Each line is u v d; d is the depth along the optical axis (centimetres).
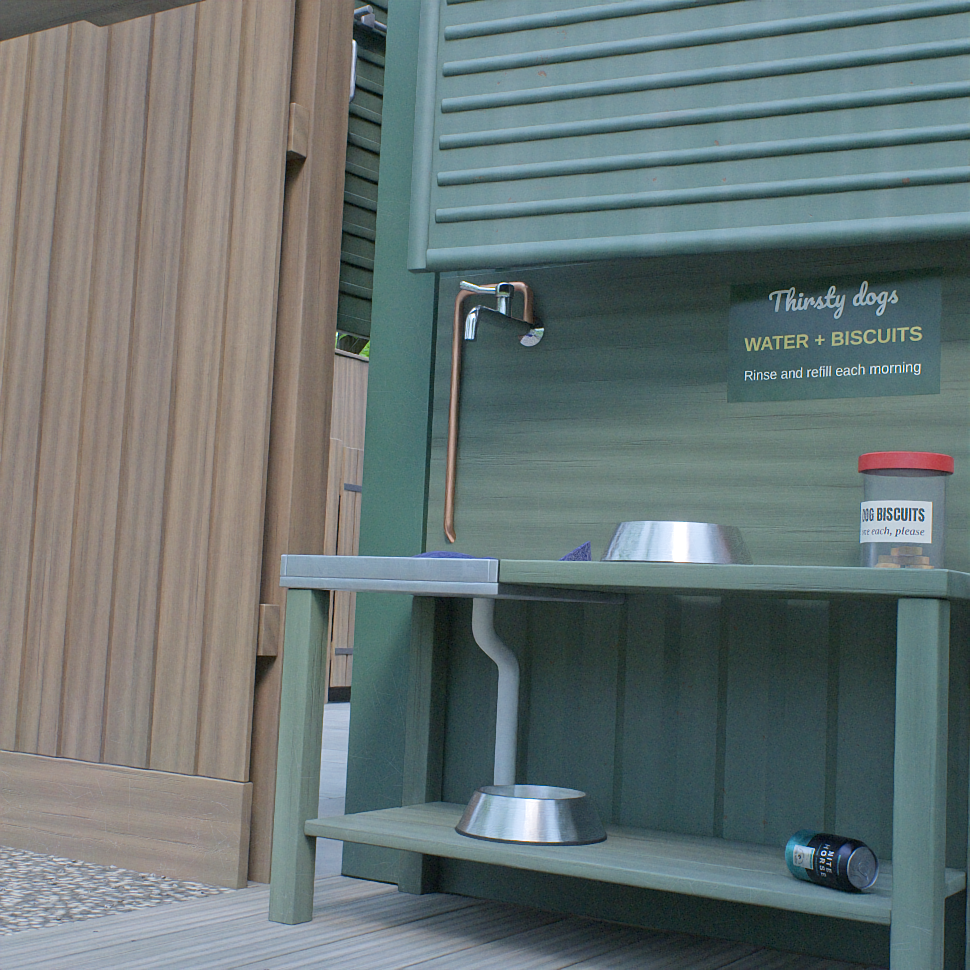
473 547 228.7
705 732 207.1
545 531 221.9
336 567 198.4
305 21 239.5
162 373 240.5
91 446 248.6
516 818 188.1
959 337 191.1
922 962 152.2
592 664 217.9
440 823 202.0
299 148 234.5
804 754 199.0
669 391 213.0
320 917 203.1
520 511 224.7
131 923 194.1
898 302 195.9
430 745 224.6
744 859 183.0
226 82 239.3
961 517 188.7
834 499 198.0
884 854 191.0
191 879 225.7
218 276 235.8
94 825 238.1
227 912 203.8
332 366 240.2
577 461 220.2
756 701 202.2
